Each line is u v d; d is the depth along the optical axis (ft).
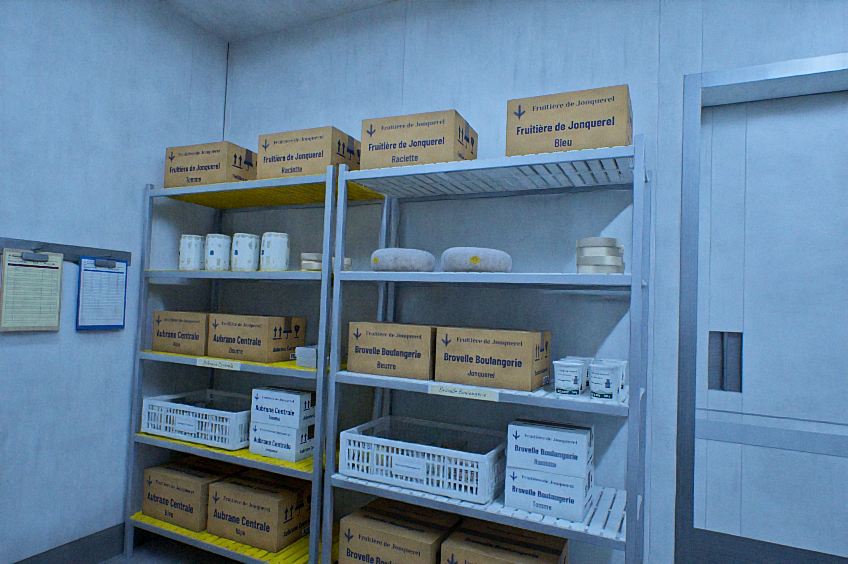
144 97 8.764
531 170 6.334
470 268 6.290
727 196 7.087
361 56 8.953
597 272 5.577
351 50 9.051
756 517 6.750
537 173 6.533
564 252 7.278
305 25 9.530
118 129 8.368
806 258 6.665
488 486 6.456
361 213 8.782
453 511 5.991
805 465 6.555
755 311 6.875
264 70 9.910
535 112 6.015
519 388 5.890
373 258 6.955
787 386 6.680
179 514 8.106
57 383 7.608
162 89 9.066
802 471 6.565
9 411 7.066
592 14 7.285
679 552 6.455
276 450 7.398
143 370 8.833
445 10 8.294
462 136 6.783
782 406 6.692
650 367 6.724
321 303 6.957
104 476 8.260
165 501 8.268
